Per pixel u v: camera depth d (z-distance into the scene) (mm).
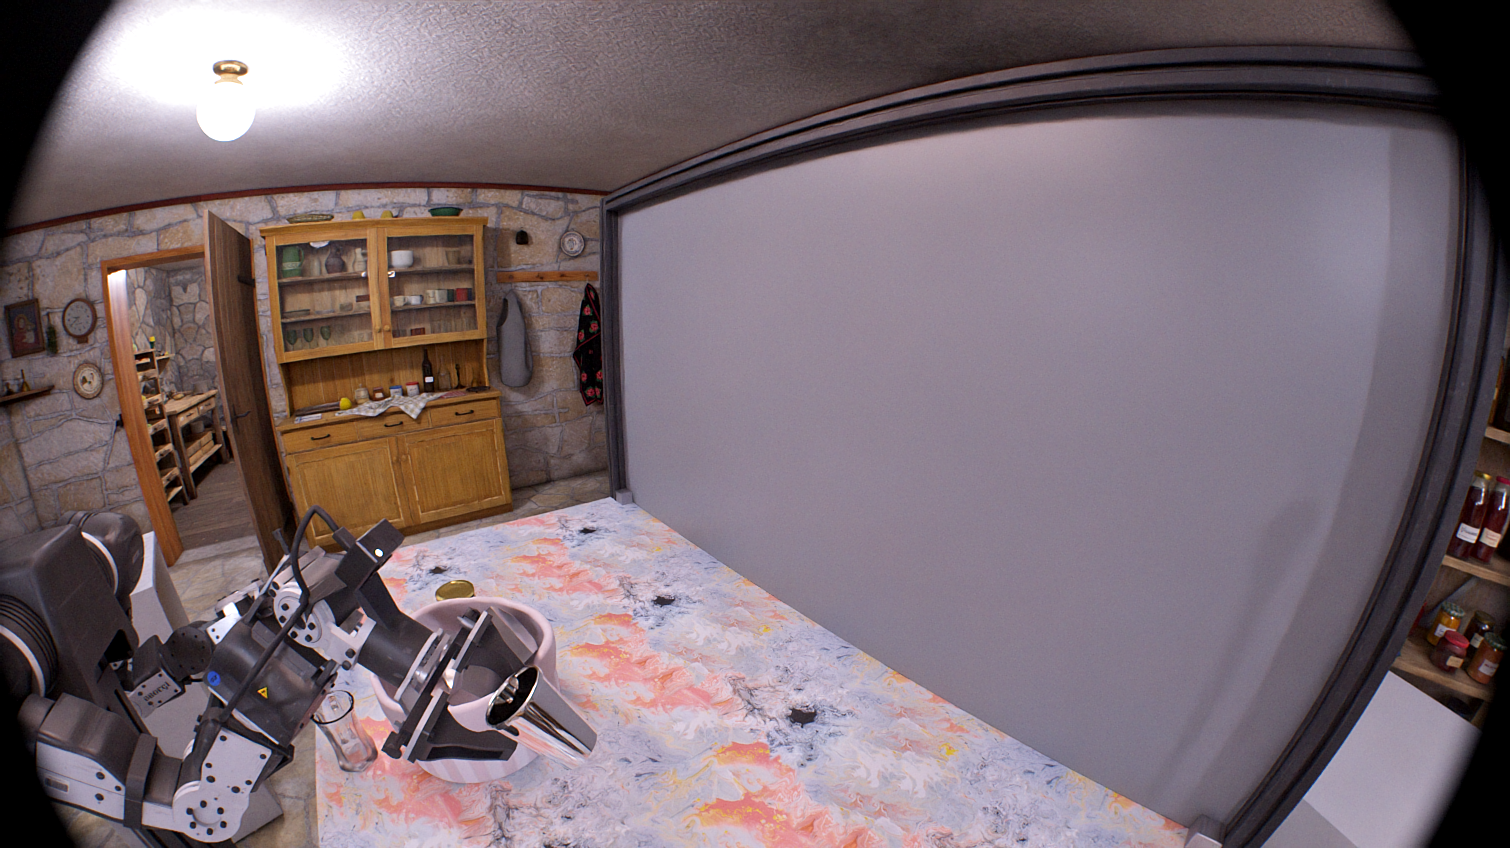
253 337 2059
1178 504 417
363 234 2279
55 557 191
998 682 620
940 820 493
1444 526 185
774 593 990
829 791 548
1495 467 453
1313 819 339
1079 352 479
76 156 765
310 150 1664
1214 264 348
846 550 815
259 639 263
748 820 508
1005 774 548
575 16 1105
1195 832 369
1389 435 239
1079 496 506
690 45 1344
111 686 241
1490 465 465
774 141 722
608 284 1265
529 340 3455
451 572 1007
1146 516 446
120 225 1409
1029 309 515
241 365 1795
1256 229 307
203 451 3419
